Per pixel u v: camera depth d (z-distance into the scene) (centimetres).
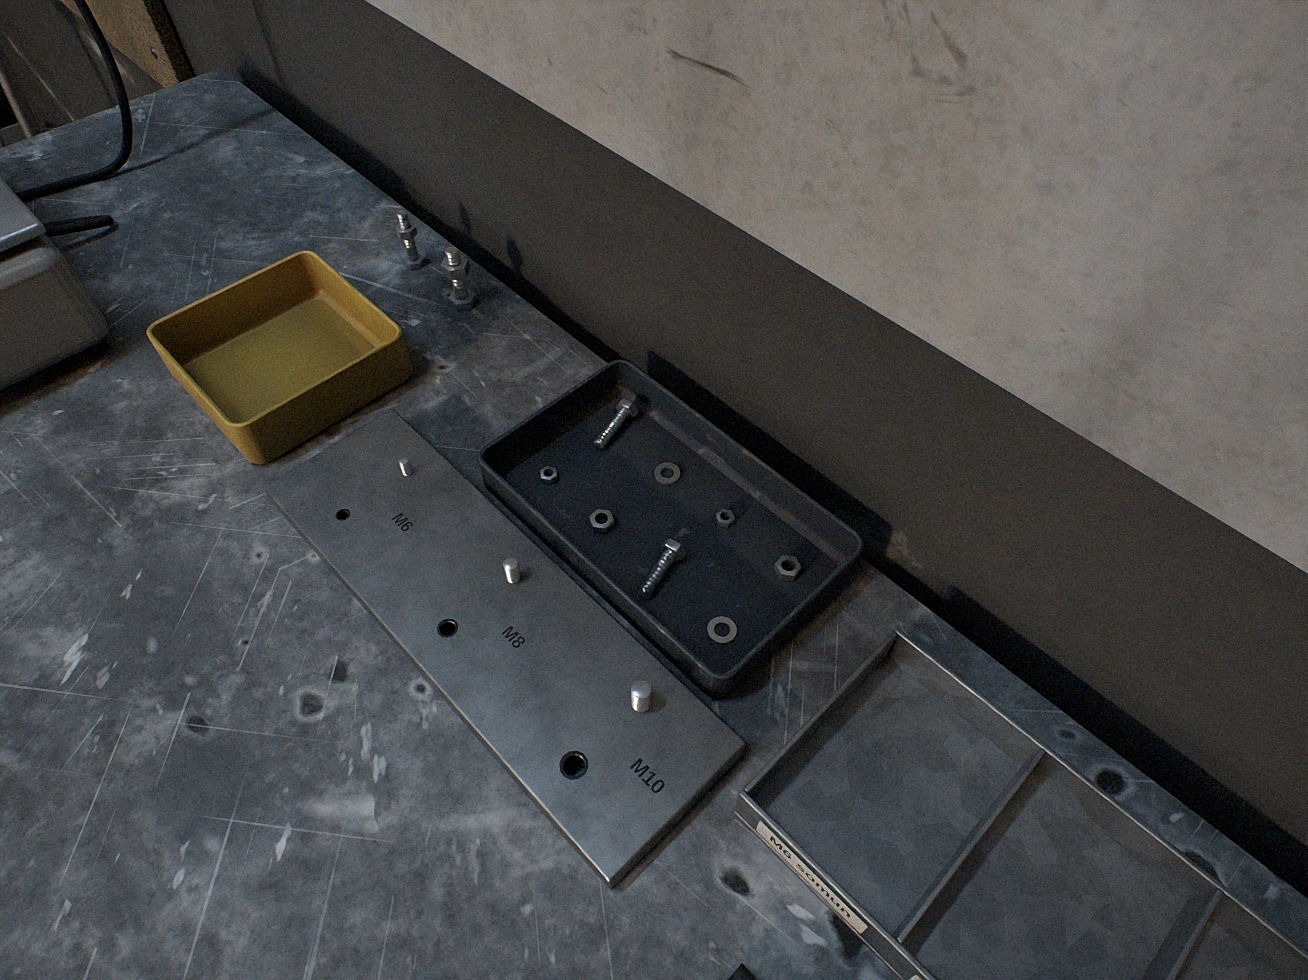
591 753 40.6
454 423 55.0
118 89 66.6
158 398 55.9
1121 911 37.9
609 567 48.2
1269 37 23.4
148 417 54.9
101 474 52.1
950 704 43.3
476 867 39.0
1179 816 40.8
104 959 36.5
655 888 38.6
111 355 58.2
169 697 43.6
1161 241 28.5
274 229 66.7
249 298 58.1
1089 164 28.8
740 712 43.6
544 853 39.4
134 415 55.0
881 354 41.1
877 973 36.7
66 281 53.3
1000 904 38.0
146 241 65.6
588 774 40.0
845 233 38.4
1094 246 30.3
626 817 38.8
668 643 43.3
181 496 51.2
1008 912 37.8
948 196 33.5
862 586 48.2
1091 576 39.3
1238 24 23.7
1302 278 26.1
